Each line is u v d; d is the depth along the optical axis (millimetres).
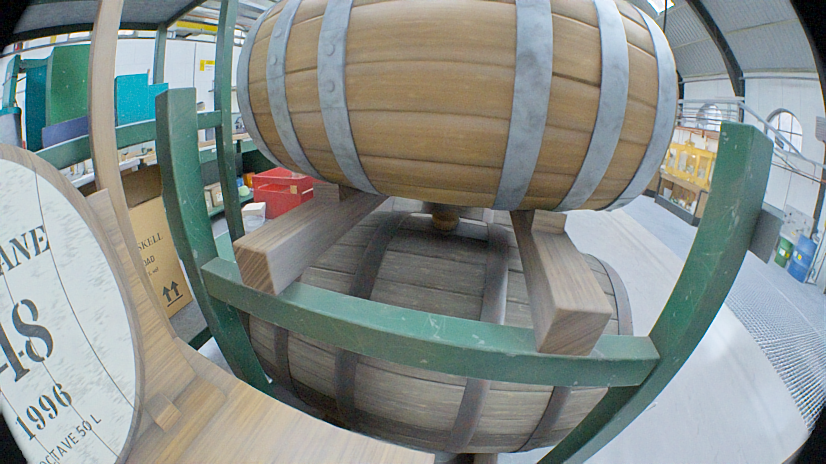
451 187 325
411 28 203
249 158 3067
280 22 240
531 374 231
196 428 203
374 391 430
